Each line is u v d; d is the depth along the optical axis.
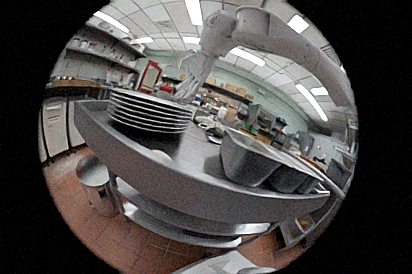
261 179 0.113
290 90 2.211
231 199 0.077
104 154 0.090
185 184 0.079
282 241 0.303
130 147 0.079
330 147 1.206
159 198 0.089
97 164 0.374
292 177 0.105
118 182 0.310
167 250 0.317
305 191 0.109
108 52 0.800
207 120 0.519
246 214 0.081
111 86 0.866
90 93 0.887
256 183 0.116
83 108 0.089
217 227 0.280
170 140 0.203
